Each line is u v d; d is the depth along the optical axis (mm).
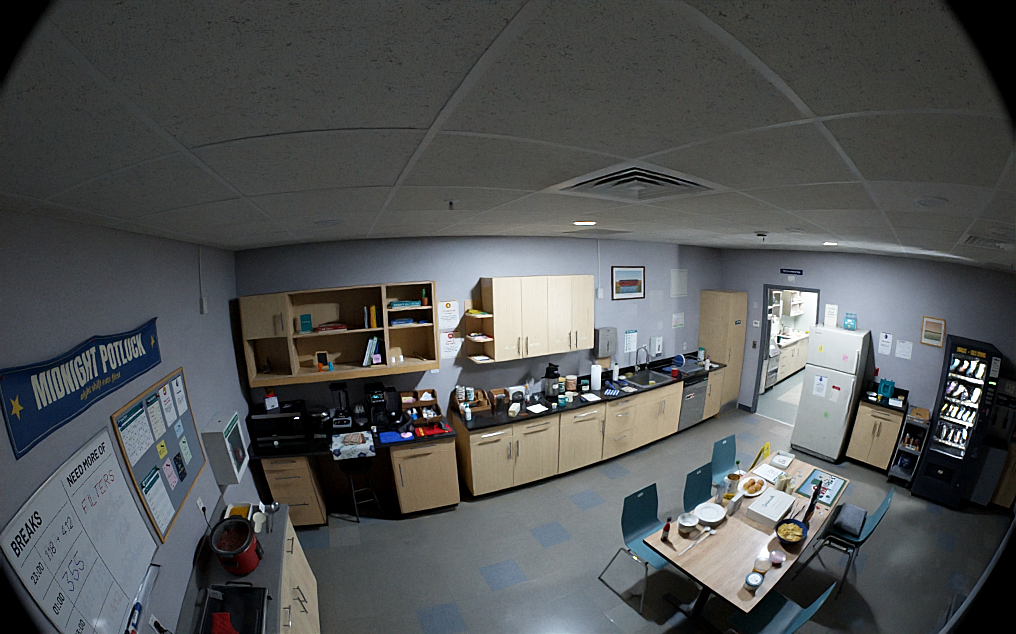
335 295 3327
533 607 2113
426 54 434
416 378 3758
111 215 728
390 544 2832
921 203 593
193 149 551
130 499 781
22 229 274
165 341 1443
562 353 4407
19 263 282
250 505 1842
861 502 2111
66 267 560
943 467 1297
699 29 313
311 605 1705
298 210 1541
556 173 1231
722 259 5477
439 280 3723
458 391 3831
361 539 2856
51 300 477
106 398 801
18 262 276
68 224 540
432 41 399
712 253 5376
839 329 3146
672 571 2265
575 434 3906
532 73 511
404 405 3544
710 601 1818
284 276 3109
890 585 921
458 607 2124
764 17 235
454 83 543
